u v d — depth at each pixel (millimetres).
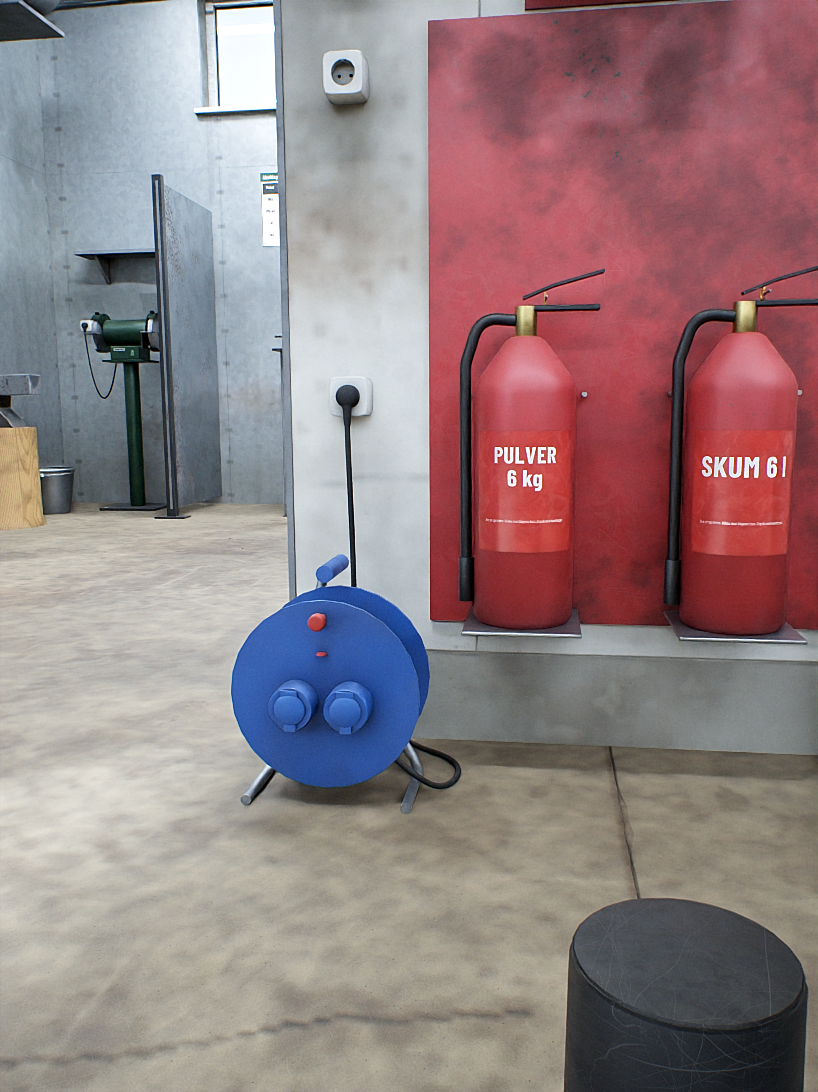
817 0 1376
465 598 1478
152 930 1050
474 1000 922
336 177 1526
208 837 1277
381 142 1508
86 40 5520
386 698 1335
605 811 1351
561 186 1466
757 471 1326
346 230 1537
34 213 5555
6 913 1087
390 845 1250
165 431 4986
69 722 1753
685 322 1470
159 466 5859
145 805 1382
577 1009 251
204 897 1120
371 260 1538
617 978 243
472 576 1480
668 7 1405
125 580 3216
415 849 1238
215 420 5678
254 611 2707
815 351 1450
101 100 5561
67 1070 828
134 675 2061
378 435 1581
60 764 1545
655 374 1489
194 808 1370
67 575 3321
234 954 1002
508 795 1409
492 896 1118
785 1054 232
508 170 1474
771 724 1565
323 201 1535
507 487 1382
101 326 5430
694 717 1582
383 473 1590
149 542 4138
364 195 1524
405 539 1602
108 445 5886
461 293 1513
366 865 1196
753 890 1127
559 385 1368
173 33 5442
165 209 4887
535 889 1133
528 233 1484
